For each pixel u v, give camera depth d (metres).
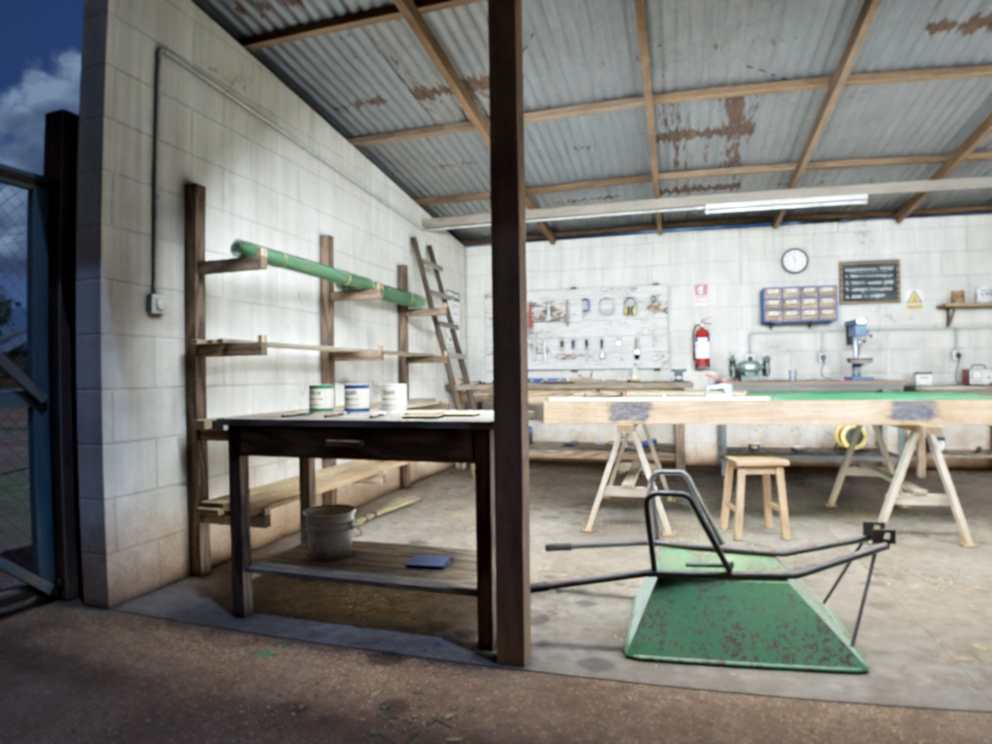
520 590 1.973
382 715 1.694
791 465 5.965
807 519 3.848
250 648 2.124
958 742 1.458
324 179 4.121
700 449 6.212
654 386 5.652
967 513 3.838
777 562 2.213
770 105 4.046
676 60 3.610
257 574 2.496
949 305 5.369
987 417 3.030
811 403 3.277
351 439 2.241
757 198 4.915
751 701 1.724
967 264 5.508
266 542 3.481
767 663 1.909
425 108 4.178
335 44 3.447
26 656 2.008
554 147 4.753
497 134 1.988
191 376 2.895
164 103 2.777
